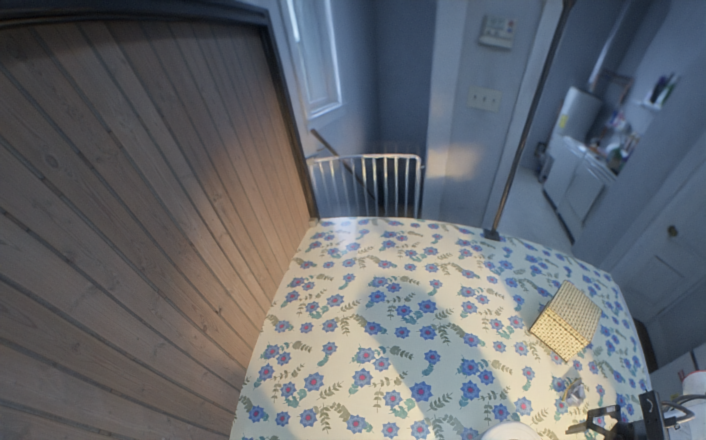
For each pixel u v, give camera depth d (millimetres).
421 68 937
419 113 1630
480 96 396
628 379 557
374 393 551
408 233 669
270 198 429
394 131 1987
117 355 209
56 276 81
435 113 524
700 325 845
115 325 191
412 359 567
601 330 592
